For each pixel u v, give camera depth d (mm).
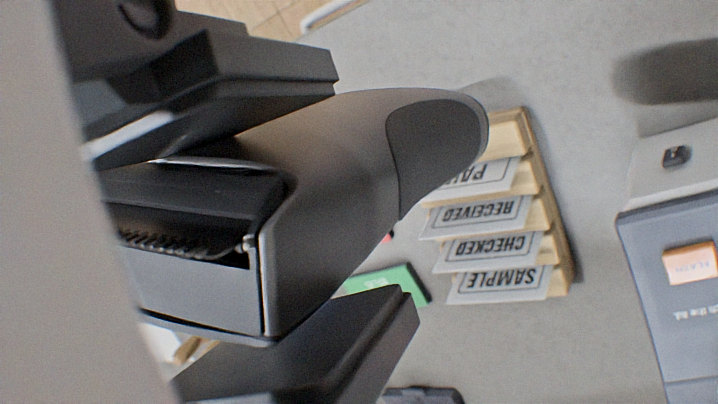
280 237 76
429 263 522
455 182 412
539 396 544
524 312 499
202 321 82
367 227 99
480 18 385
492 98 412
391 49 430
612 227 416
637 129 369
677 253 274
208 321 82
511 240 427
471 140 192
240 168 87
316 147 97
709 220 261
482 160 408
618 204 404
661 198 288
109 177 91
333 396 62
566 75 376
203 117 68
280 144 95
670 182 292
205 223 79
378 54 438
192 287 82
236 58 61
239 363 78
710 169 279
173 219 81
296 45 78
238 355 83
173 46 55
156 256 83
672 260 277
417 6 402
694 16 311
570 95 382
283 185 89
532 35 373
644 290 301
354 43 443
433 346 577
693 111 342
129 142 65
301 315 82
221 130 87
